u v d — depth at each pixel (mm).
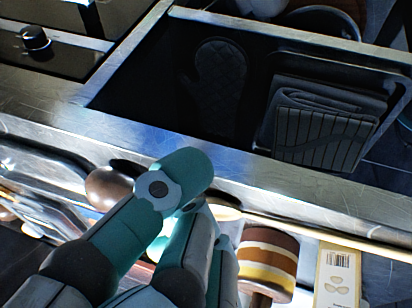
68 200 508
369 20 766
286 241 367
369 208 293
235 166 320
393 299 445
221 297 109
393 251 303
